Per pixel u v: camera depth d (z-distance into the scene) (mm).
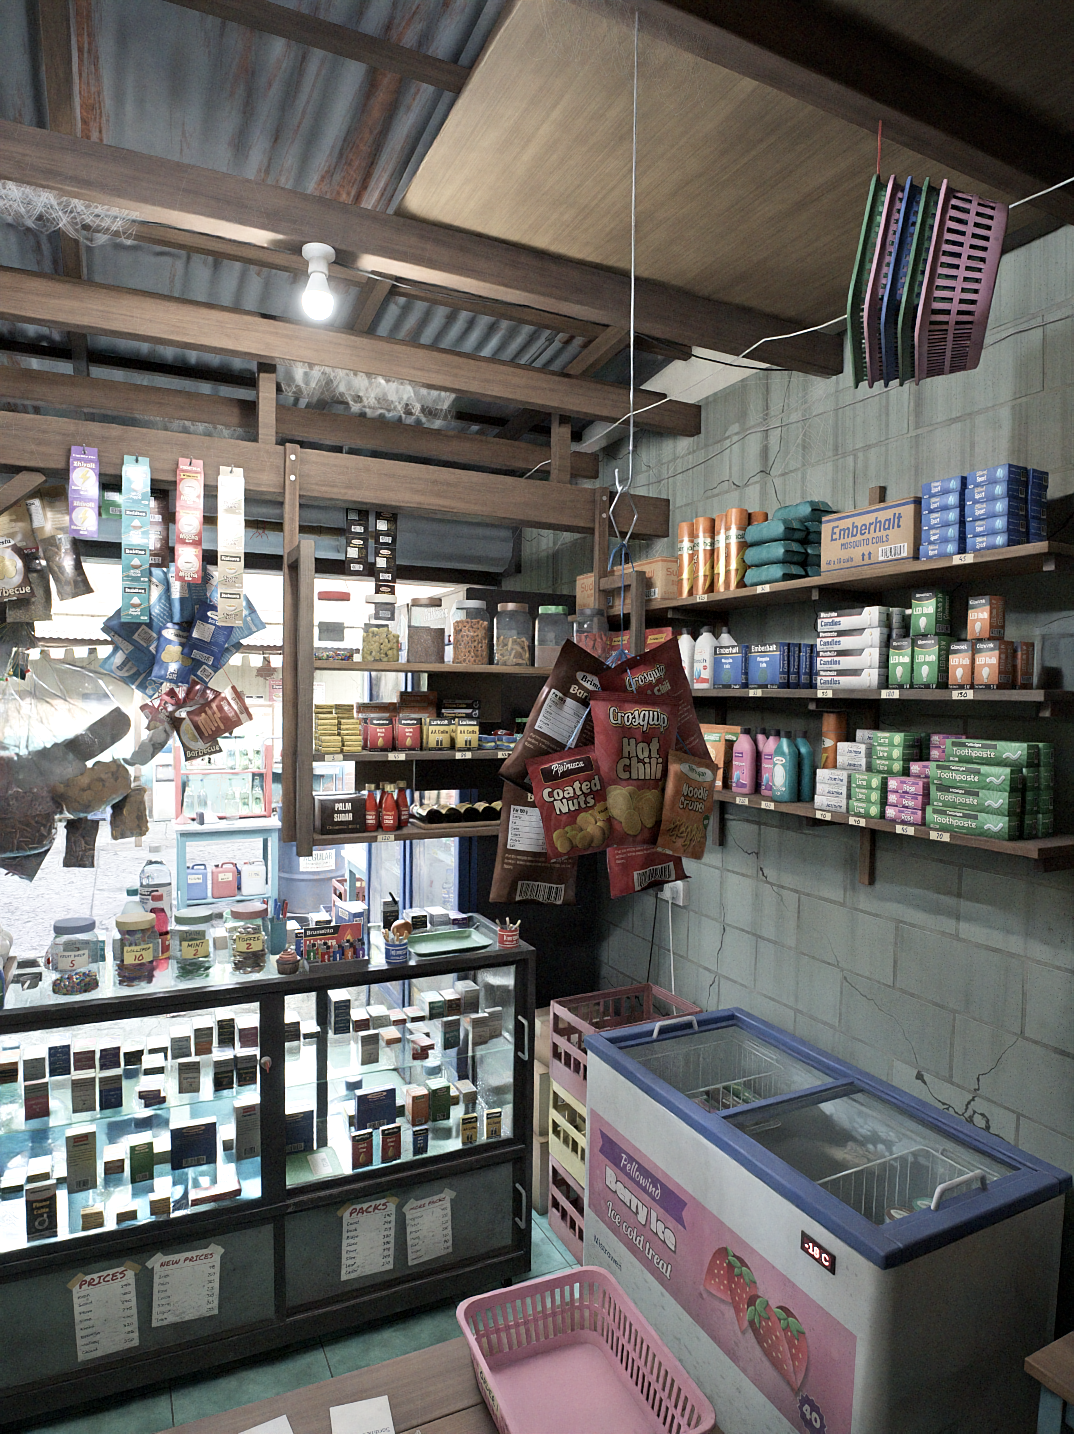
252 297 2588
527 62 1322
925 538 1831
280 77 1765
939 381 2064
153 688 2889
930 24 1215
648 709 1100
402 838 2409
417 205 1734
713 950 2873
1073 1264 1753
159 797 11565
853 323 1331
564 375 2917
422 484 2677
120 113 1847
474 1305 1292
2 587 2388
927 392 2096
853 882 2322
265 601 12654
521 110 1437
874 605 2221
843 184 1628
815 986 2447
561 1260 2703
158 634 2843
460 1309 1273
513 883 1124
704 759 1151
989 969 1947
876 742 2041
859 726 2303
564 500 2902
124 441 2296
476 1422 1189
